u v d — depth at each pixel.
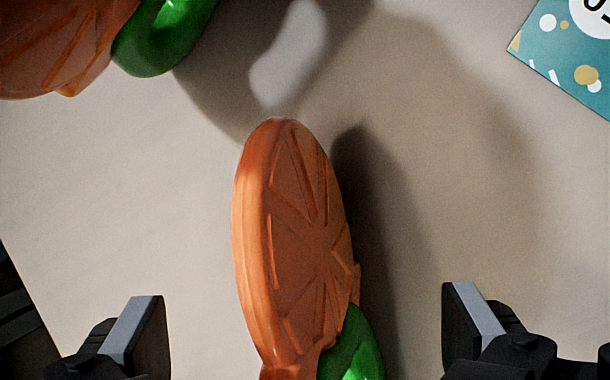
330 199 0.244
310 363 0.215
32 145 0.294
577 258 0.256
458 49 0.248
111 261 0.299
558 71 0.242
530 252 0.259
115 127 0.284
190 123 0.277
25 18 0.173
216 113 0.273
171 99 0.276
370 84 0.258
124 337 0.162
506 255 0.262
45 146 0.293
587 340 0.263
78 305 0.308
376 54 0.255
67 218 0.299
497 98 0.249
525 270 0.261
